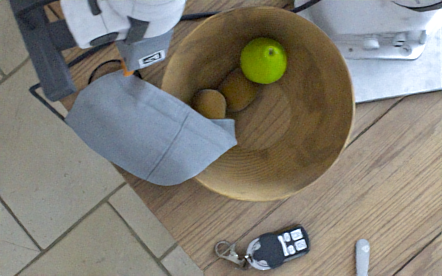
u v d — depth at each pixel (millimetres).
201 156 1377
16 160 2240
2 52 2268
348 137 1376
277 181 1426
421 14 1371
